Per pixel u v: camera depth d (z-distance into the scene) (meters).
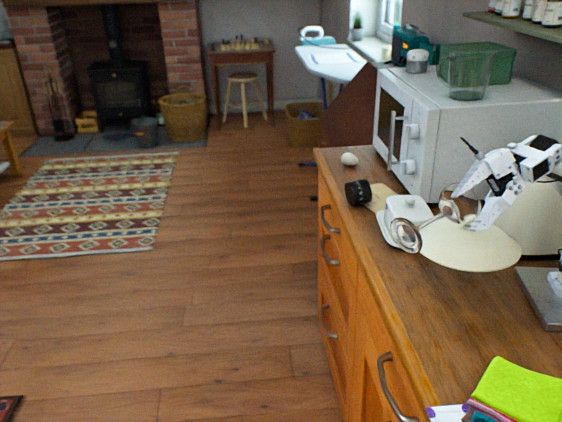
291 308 2.410
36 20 4.420
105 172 4.001
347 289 1.418
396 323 0.932
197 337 2.255
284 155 4.213
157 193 3.617
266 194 3.549
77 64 5.010
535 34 1.211
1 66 4.584
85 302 2.516
